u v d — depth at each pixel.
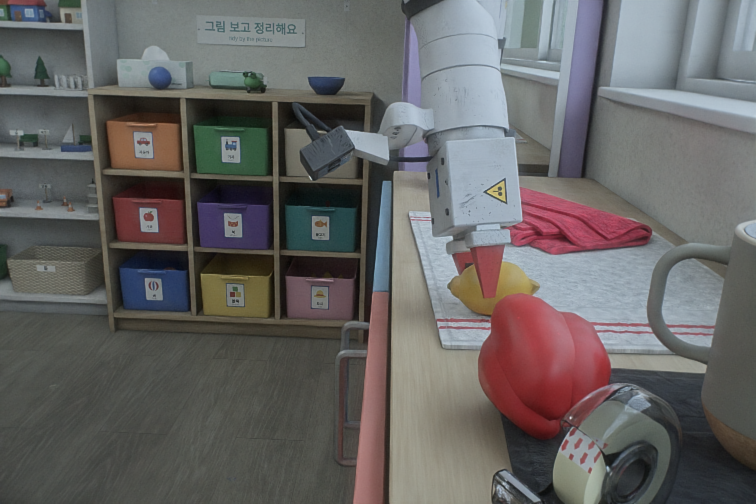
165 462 1.674
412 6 0.568
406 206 0.978
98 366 2.148
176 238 2.318
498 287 0.548
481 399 0.446
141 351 2.261
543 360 0.364
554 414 0.365
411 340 0.531
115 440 1.758
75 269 2.489
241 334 2.419
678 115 0.879
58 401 1.934
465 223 0.527
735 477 0.365
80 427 1.810
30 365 2.138
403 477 0.362
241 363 2.203
